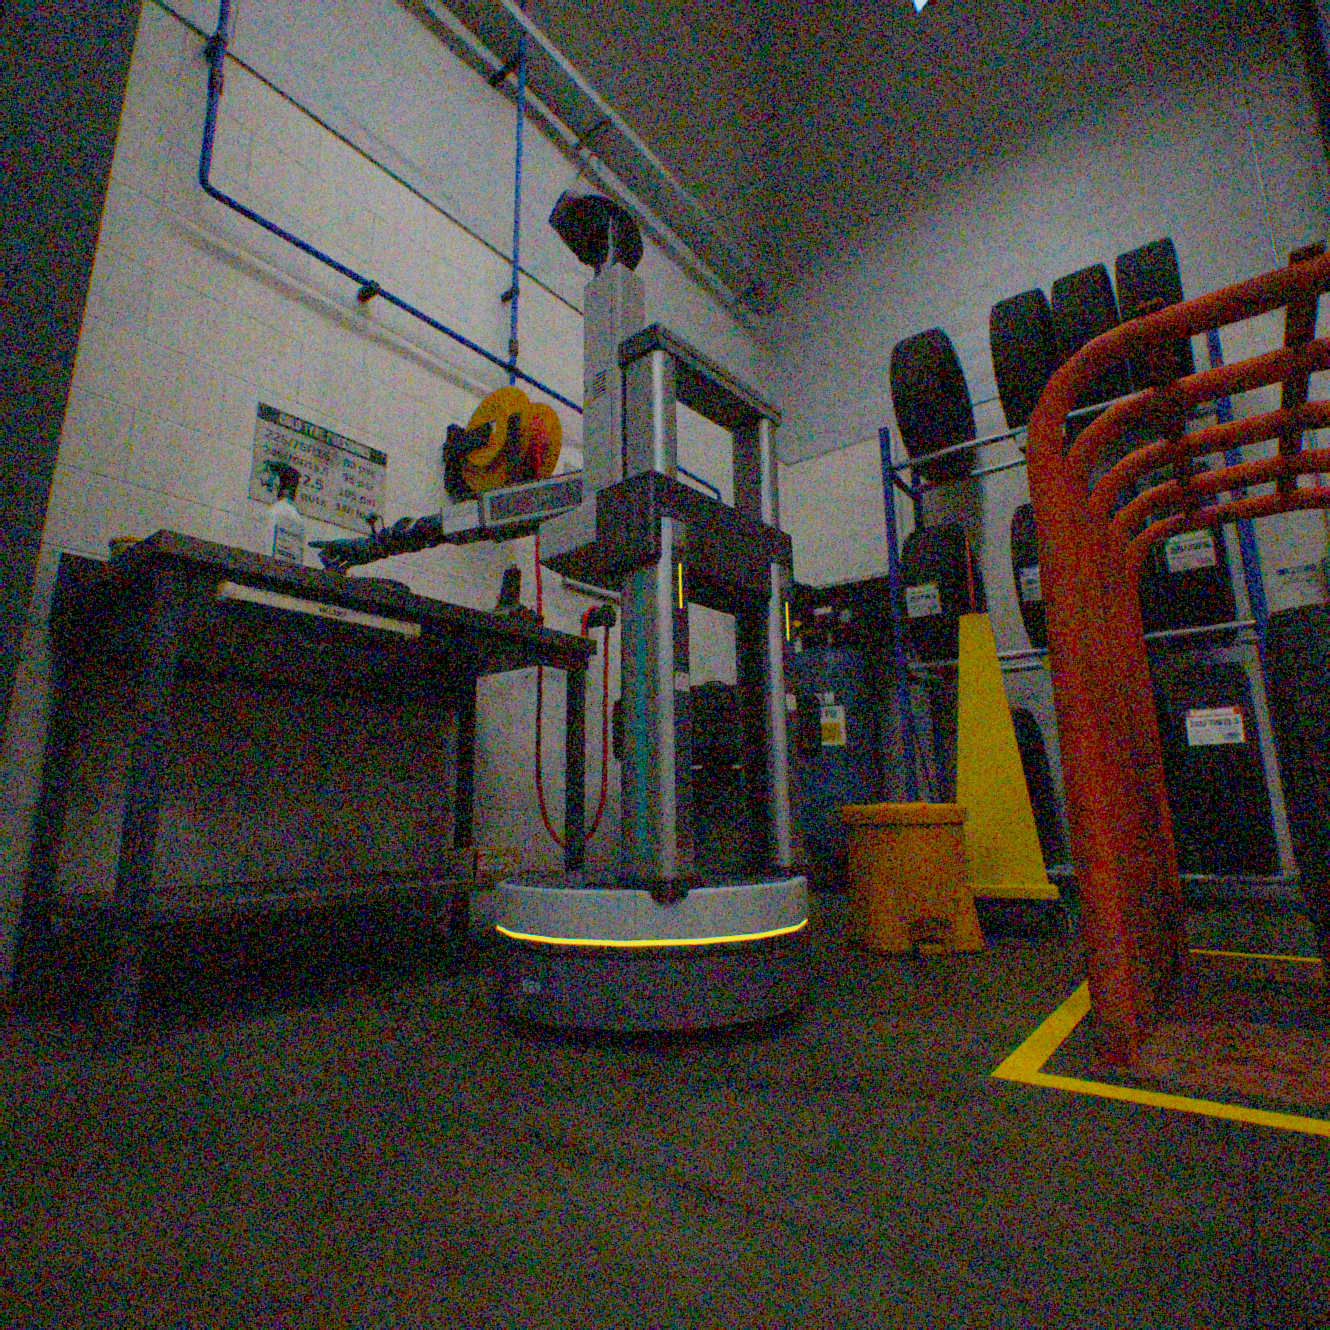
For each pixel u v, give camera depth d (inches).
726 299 195.56
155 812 52.76
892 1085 41.38
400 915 92.87
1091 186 166.91
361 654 66.92
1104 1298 22.95
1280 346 137.33
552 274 141.10
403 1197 29.76
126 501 75.18
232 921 77.78
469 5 125.26
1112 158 165.20
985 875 93.59
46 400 59.15
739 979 49.58
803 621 164.97
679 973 48.34
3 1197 30.22
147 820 52.32
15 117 58.22
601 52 165.03
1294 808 64.54
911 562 139.45
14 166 58.07
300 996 65.01
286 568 61.33
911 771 138.04
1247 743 104.21
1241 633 134.39
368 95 112.71
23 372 58.08
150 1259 25.73
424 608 71.44
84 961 67.69
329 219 97.93
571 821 85.47
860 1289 23.56
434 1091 41.49
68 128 60.87
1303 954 77.20
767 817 60.81
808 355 204.40
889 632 166.45
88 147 61.90
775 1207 28.59
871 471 182.37
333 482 93.27
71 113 61.06
